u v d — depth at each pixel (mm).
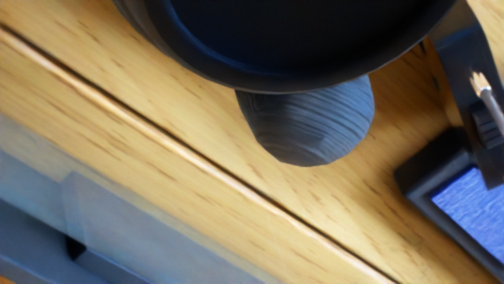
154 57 342
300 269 408
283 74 217
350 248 408
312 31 214
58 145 354
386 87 367
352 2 212
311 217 394
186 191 376
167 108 354
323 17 213
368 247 409
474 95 324
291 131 266
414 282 425
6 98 340
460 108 326
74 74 343
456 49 313
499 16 359
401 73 365
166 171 369
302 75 218
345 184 388
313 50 217
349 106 266
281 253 402
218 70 213
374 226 403
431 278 426
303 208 391
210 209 382
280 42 214
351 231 402
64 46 333
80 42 334
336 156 274
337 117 266
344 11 213
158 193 374
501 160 341
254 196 384
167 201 377
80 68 339
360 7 213
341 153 274
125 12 212
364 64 219
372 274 418
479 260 406
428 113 377
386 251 412
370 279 419
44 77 338
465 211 387
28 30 328
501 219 393
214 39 211
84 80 345
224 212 385
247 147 370
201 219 384
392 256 414
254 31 212
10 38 329
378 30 217
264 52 215
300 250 403
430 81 369
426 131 382
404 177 383
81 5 326
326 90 263
